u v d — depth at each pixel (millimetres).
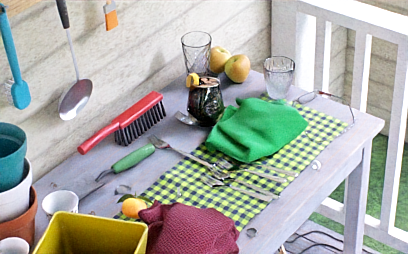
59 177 2064
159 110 2217
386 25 2476
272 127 2098
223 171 2055
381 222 2892
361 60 2611
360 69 2631
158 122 2221
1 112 1922
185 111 2255
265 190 1972
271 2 2706
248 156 2046
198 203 1969
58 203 1887
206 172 2055
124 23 2165
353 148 2105
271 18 2727
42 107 2015
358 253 2431
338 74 3513
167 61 2354
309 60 2818
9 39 1808
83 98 2086
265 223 1910
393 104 2617
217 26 2493
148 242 1857
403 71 2535
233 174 2045
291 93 2299
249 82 2348
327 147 2113
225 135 2141
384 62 3420
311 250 3079
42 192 2024
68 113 2068
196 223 1835
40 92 1999
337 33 3399
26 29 1904
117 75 2211
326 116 2211
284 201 1965
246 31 2637
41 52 1954
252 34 2666
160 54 2324
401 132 2666
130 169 2077
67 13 1906
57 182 2050
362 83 2652
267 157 2088
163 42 2322
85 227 1720
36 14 1917
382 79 3456
